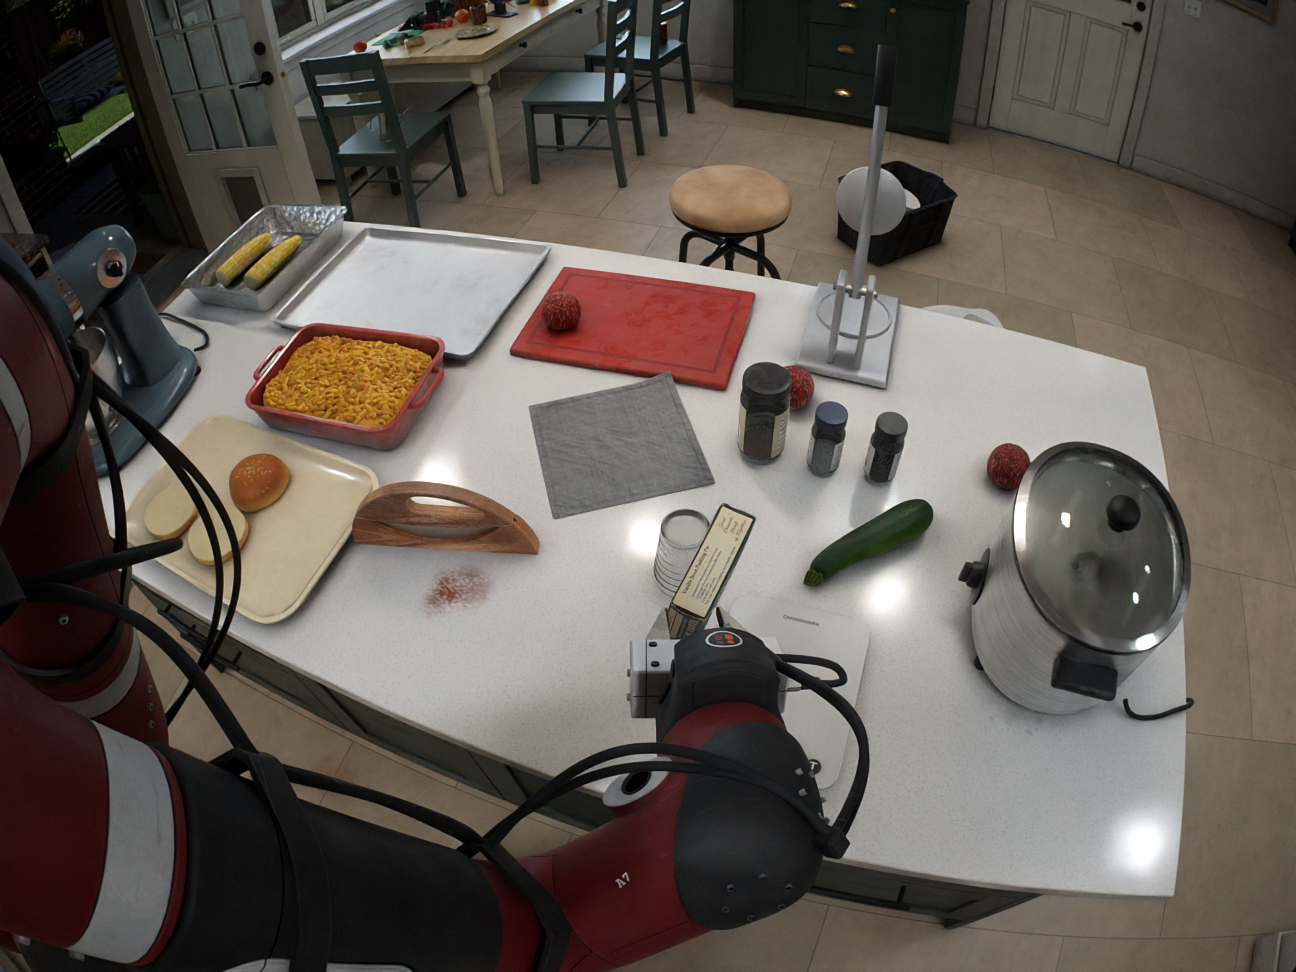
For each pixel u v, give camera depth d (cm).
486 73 301.4
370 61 256.2
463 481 105.4
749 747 37.0
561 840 151.7
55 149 426.9
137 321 113.4
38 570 26.9
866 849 67.7
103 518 31.4
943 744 75.0
